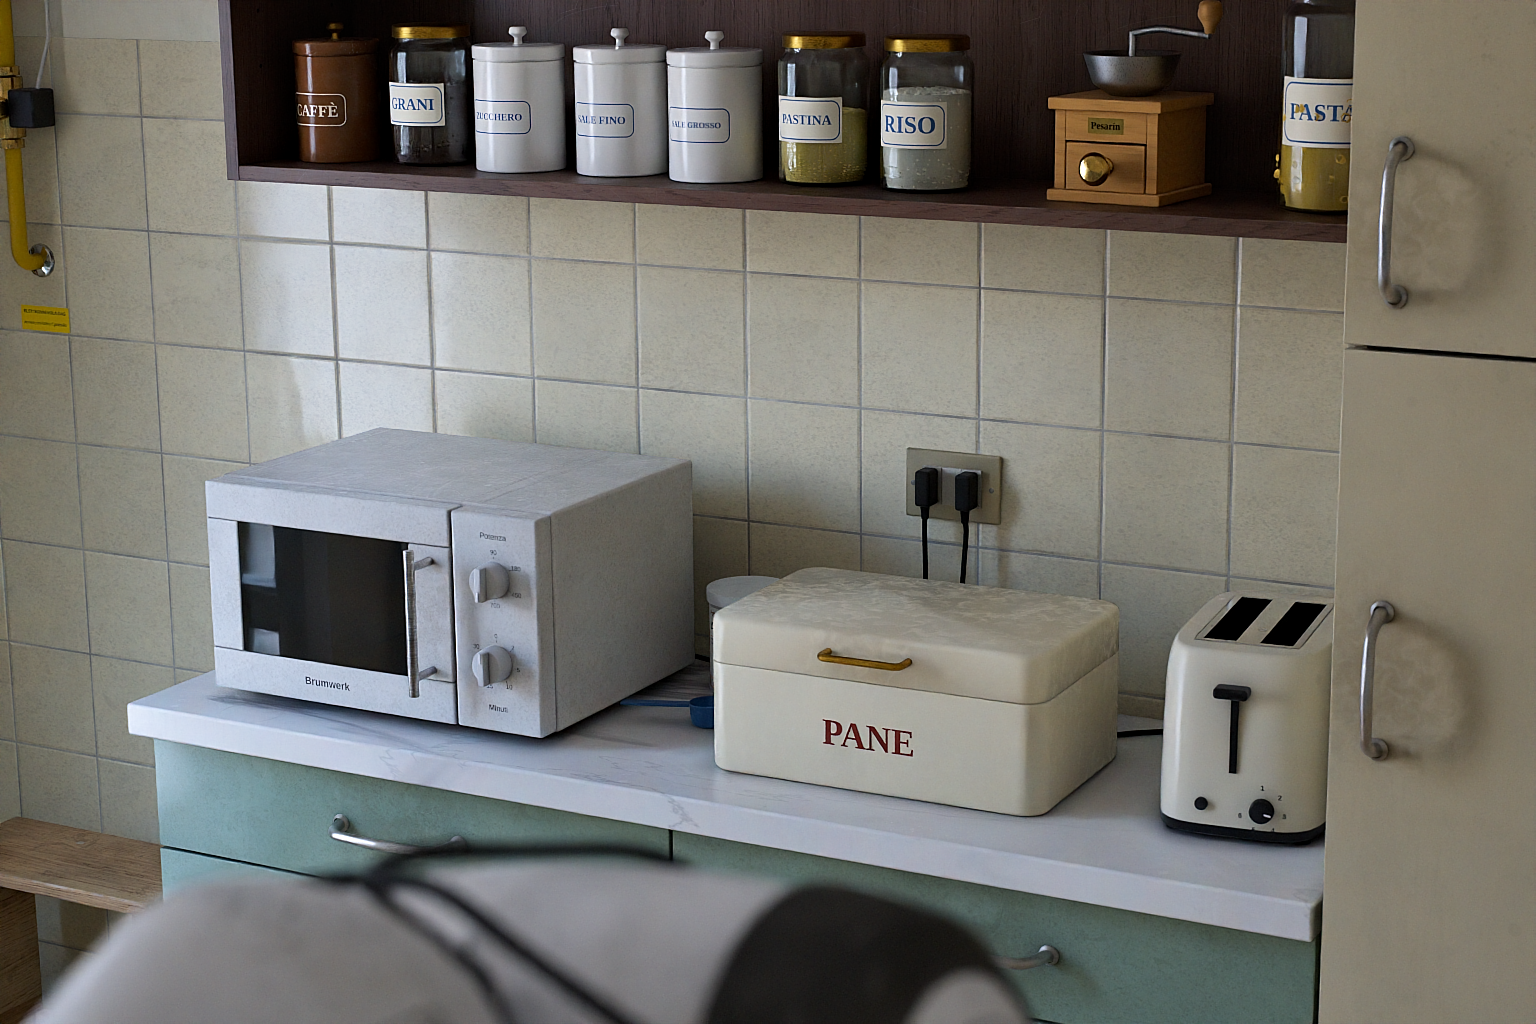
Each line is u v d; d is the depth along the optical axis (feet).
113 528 12.541
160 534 12.415
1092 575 10.296
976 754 9.222
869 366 10.559
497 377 11.380
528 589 9.813
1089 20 9.763
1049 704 9.142
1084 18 9.771
